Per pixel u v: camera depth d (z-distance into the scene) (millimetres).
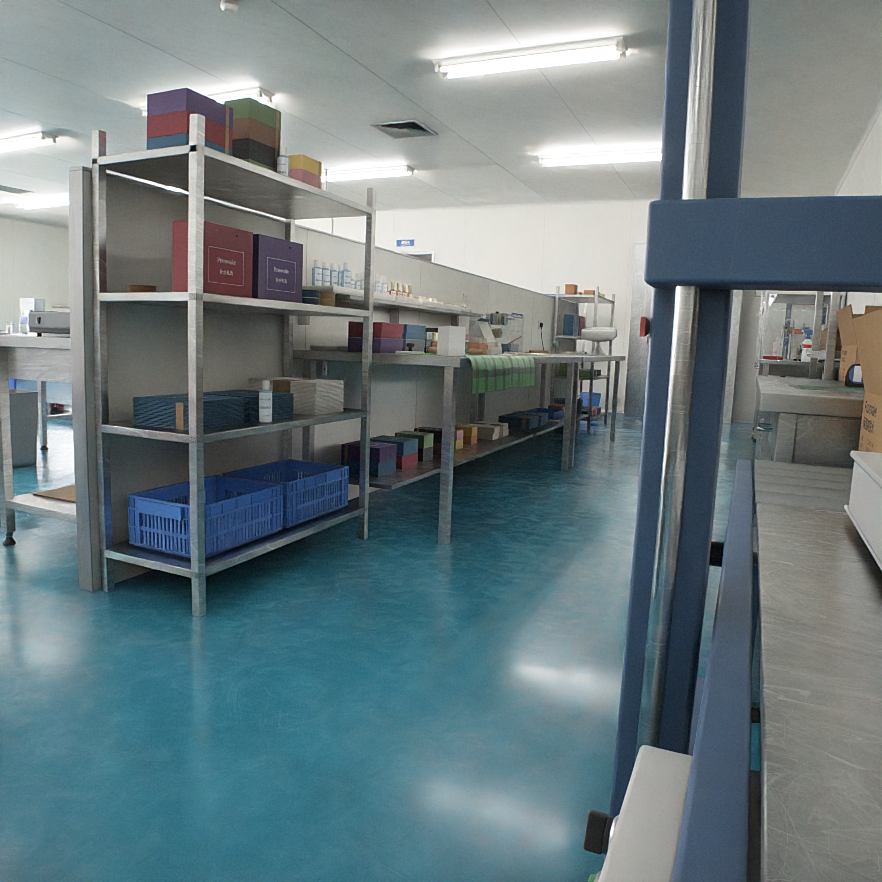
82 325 2043
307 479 2552
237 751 1357
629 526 3247
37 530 2782
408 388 4076
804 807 309
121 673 1645
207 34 4272
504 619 2090
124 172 2077
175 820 1145
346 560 2592
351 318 3435
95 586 2169
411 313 4025
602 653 1875
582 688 1676
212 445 2612
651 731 549
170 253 2334
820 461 1458
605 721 1526
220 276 2046
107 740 1365
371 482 2956
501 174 7732
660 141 6199
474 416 4885
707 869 279
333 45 4413
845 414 1363
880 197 434
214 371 2587
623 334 8949
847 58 4176
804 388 1652
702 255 482
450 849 1112
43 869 1010
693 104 488
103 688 1569
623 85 4902
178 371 2420
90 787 1215
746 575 667
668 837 399
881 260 437
